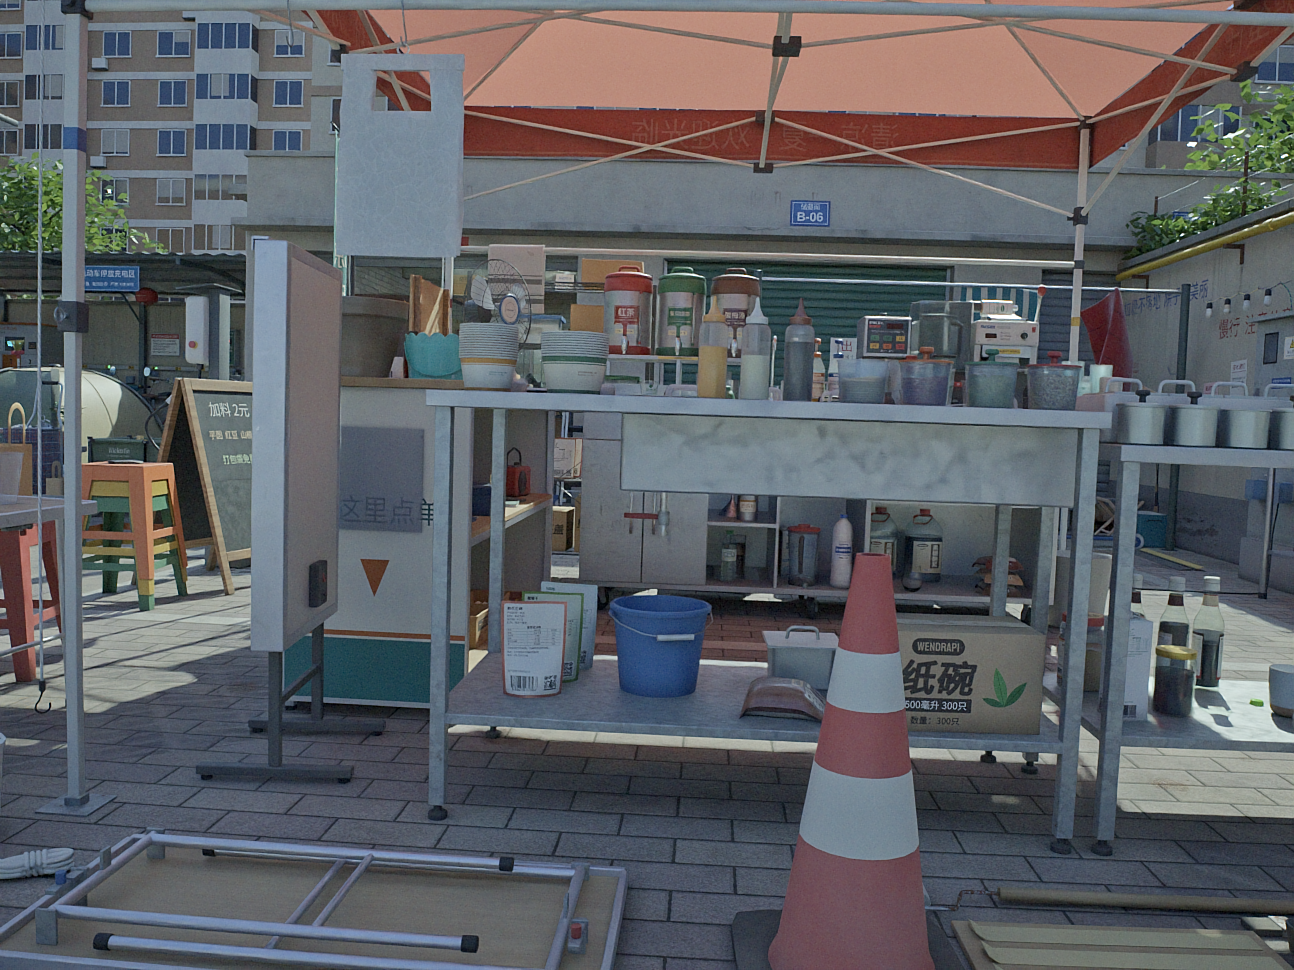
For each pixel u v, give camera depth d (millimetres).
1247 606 4976
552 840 1988
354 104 1927
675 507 4225
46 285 14695
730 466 2139
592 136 4766
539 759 2454
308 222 8795
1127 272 8325
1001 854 1983
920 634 2020
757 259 8901
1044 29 3229
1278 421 1945
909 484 2119
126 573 4855
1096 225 8708
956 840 2046
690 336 4572
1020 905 1769
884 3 1855
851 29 4171
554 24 4290
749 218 8882
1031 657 2021
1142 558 6777
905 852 1441
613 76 4535
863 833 1427
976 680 2022
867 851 1424
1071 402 1992
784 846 1995
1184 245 7450
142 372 14796
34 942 1490
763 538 4843
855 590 1469
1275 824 2164
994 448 2104
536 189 8977
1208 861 1968
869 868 1422
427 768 2364
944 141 4670
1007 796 2301
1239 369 6674
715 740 2646
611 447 4226
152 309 14824
